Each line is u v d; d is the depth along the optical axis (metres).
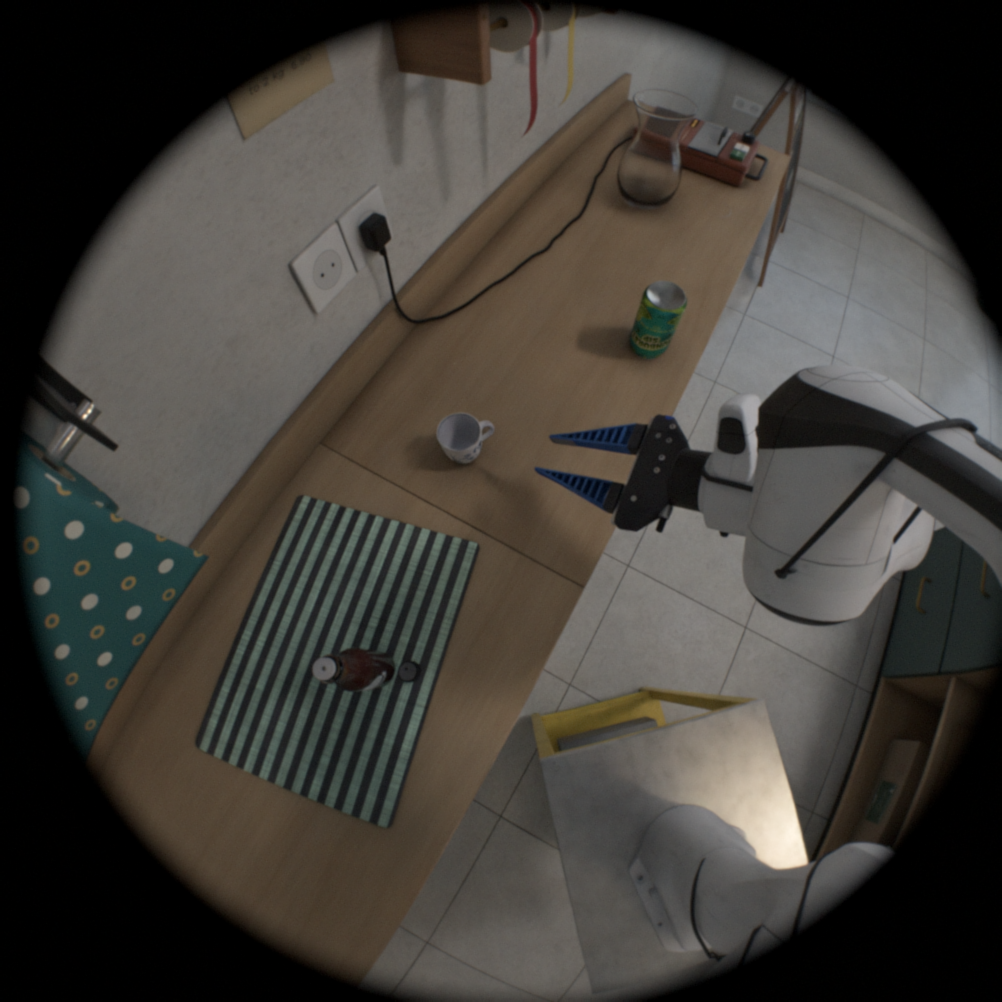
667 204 0.871
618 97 0.987
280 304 0.506
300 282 0.508
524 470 0.654
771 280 2.002
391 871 0.473
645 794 0.631
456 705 0.541
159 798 0.490
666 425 0.467
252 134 0.357
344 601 0.585
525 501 0.636
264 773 0.507
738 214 0.865
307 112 0.395
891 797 1.053
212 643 0.565
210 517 0.555
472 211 0.762
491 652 0.564
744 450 0.367
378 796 0.502
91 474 0.383
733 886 0.397
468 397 0.699
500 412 0.689
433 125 0.565
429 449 0.667
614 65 0.917
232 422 0.525
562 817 0.621
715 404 1.747
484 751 0.522
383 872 0.472
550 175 0.905
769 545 0.288
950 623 1.087
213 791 0.498
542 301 0.769
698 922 0.412
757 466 0.296
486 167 0.727
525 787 1.278
